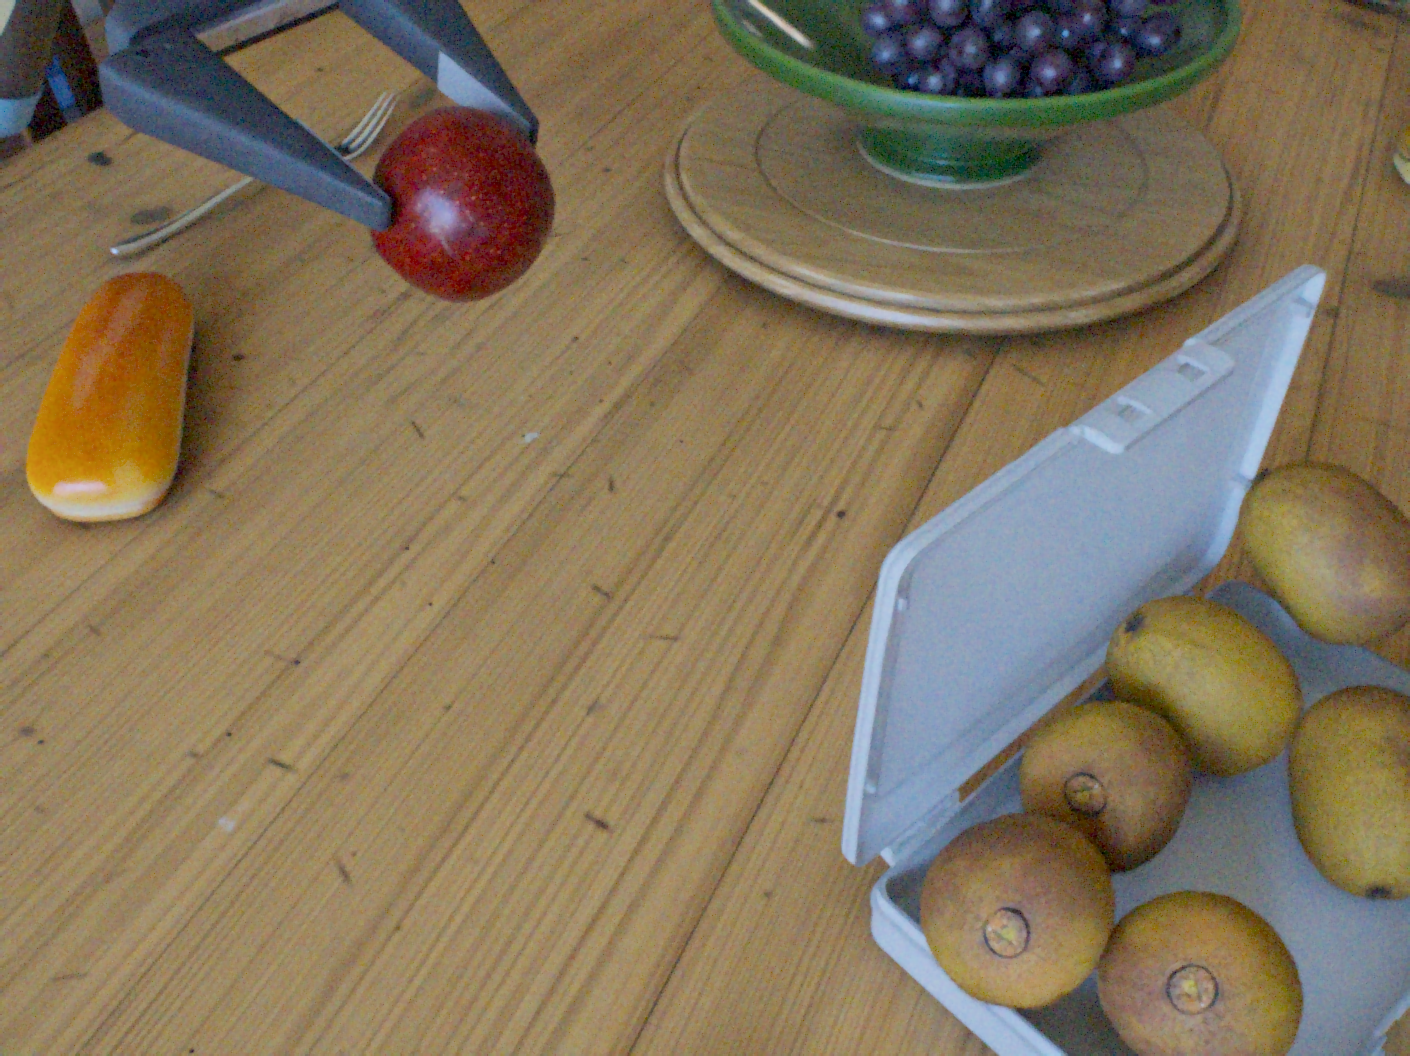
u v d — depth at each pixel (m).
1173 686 0.443
